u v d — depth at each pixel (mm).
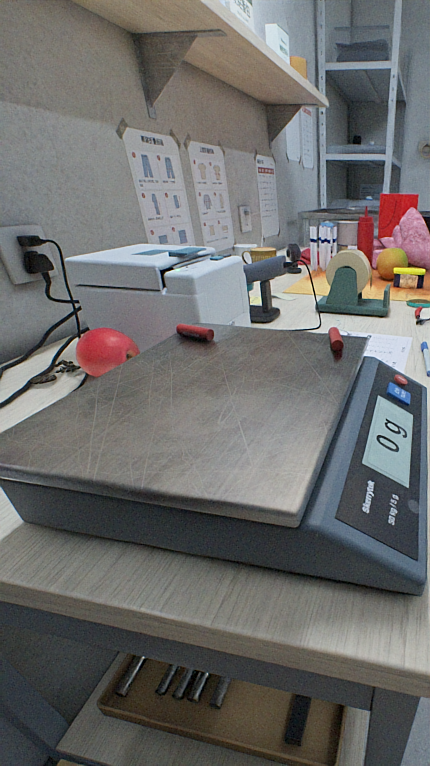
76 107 691
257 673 355
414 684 237
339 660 239
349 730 738
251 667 350
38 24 610
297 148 1846
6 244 593
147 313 566
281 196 1716
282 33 1143
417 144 2882
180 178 1002
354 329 779
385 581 252
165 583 275
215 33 771
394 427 372
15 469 250
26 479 252
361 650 238
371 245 1215
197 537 267
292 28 1619
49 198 661
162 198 943
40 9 610
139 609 259
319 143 2198
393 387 431
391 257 1140
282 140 1653
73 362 609
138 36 796
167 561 291
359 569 250
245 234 1410
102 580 276
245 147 1333
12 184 599
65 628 388
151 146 885
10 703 609
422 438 386
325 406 327
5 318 612
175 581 277
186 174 1026
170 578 279
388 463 322
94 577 278
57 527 297
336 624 252
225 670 366
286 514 221
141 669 818
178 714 750
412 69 2662
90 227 749
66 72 665
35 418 302
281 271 758
